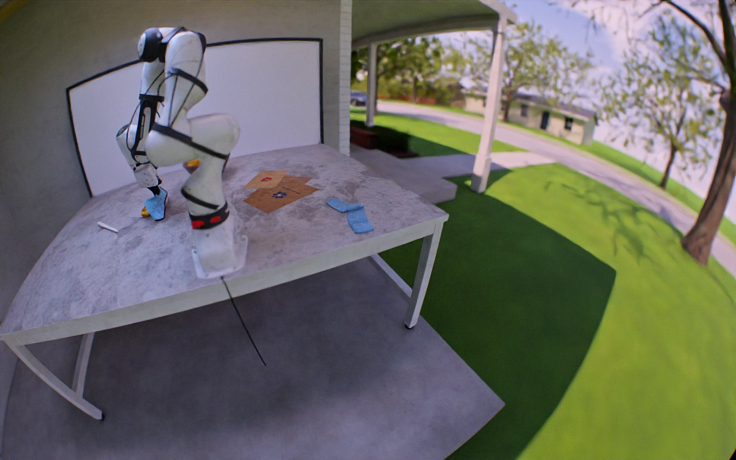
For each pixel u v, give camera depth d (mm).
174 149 450
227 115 521
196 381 879
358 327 1265
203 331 1143
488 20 2343
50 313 310
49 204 908
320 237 741
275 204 925
